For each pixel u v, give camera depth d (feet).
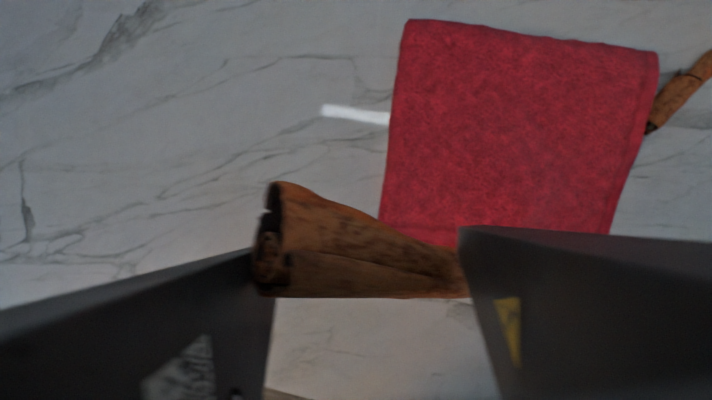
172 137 1.141
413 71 1.004
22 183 1.208
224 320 0.239
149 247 1.196
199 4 1.081
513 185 0.944
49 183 1.199
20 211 1.223
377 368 1.179
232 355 0.245
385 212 1.057
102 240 1.208
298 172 1.119
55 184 1.198
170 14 1.092
